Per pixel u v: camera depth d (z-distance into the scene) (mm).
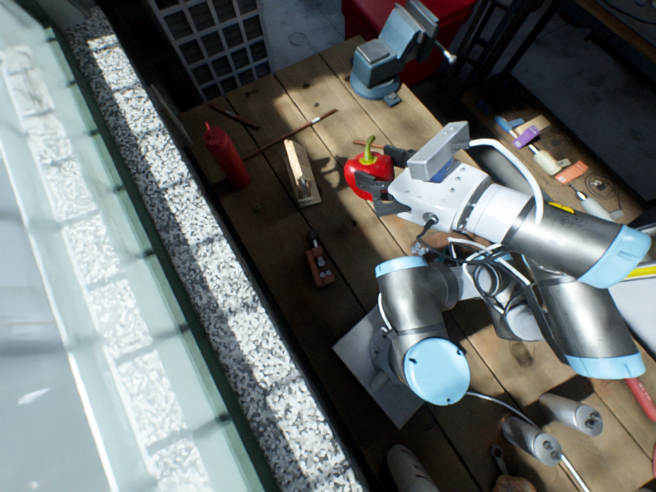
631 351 268
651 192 1731
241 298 345
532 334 396
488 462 510
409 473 418
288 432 302
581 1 1009
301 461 294
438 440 519
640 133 1871
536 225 254
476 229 299
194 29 680
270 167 695
